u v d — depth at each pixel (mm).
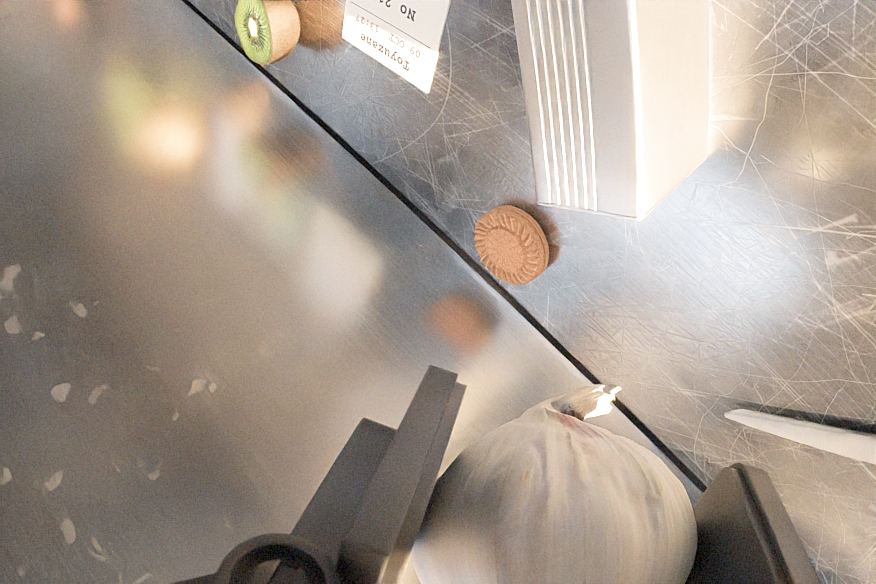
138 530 172
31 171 249
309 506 57
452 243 338
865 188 135
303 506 199
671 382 238
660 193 140
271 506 195
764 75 142
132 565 164
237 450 204
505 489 68
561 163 141
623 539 60
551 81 130
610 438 78
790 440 202
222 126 313
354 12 257
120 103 300
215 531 182
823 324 168
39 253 223
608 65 115
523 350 279
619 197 134
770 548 58
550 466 69
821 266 159
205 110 318
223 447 203
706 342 212
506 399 258
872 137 127
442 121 258
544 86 131
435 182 288
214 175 287
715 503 75
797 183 152
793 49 131
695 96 147
